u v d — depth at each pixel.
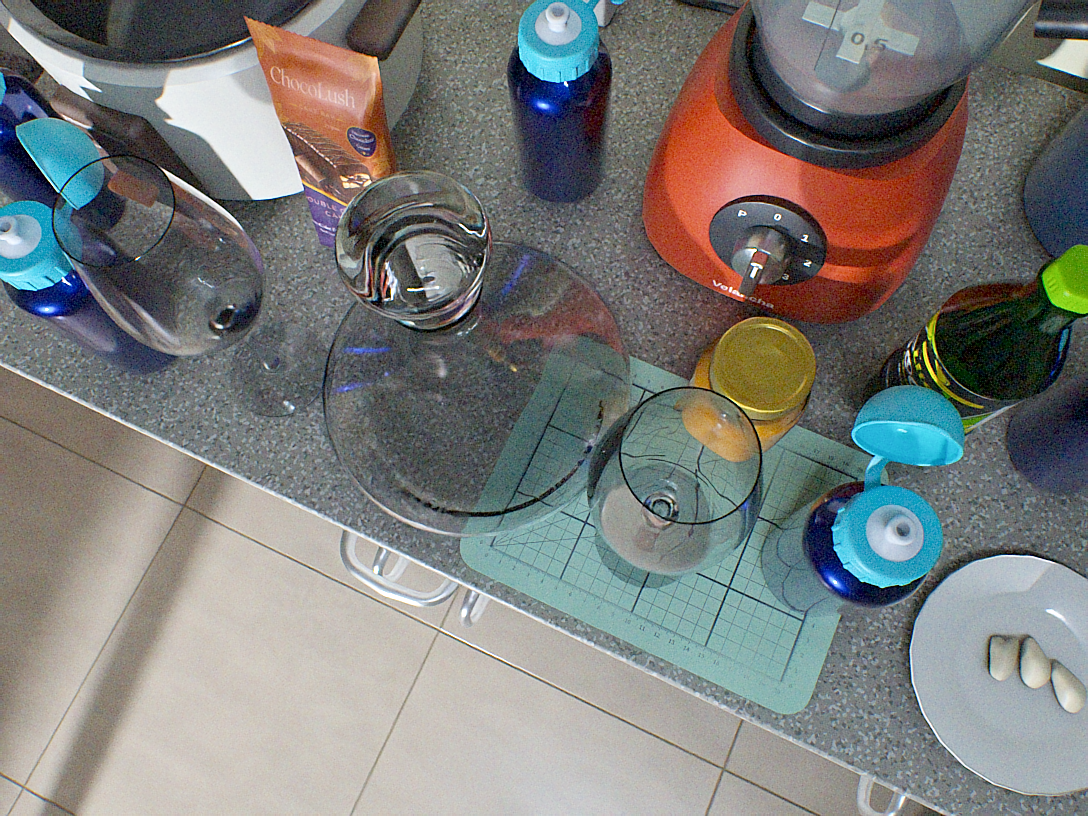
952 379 0.433
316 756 1.350
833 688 0.534
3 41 1.371
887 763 0.521
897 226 0.491
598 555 0.560
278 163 0.570
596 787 1.320
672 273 0.614
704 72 0.510
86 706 1.387
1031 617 0.535
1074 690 0.509
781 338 0.490
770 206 0.492
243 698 1.379
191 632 1.411
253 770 1.349
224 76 0.481
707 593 0.550
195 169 0.569
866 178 0.462
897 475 0.568
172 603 1.425
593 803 1.314
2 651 1.416
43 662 1.409
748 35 0.472
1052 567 0.537
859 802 0.792
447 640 1.389
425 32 0.679
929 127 0.450
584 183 0.608
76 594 1.436
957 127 0.491
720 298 0.607
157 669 1.398
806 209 0.490
